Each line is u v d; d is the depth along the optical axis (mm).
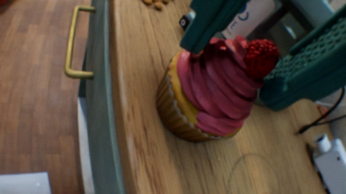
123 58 135
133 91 126
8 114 676
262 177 142
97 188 204
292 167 172
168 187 103
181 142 123
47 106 803
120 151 120
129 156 105
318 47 63
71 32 238
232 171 131
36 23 976
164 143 117
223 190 119
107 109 143
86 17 1204
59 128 786
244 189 127
